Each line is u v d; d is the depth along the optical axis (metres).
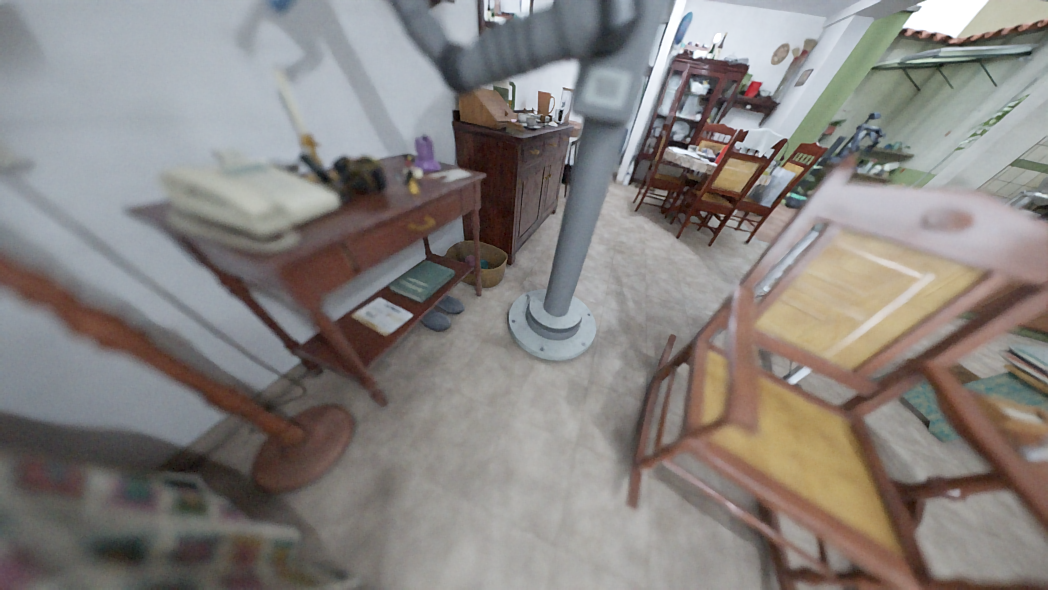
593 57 0.563
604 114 0.626
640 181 4.469
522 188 1.536
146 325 0.578
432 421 0.935
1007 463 0.454
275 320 0.791
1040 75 2.841
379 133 0.965
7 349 0.436
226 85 0.576
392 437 0.874
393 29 0.887
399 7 0.486
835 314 0.711
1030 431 0.636
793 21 2.884
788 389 0.790
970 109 3.381
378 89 0.907
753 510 0.873
